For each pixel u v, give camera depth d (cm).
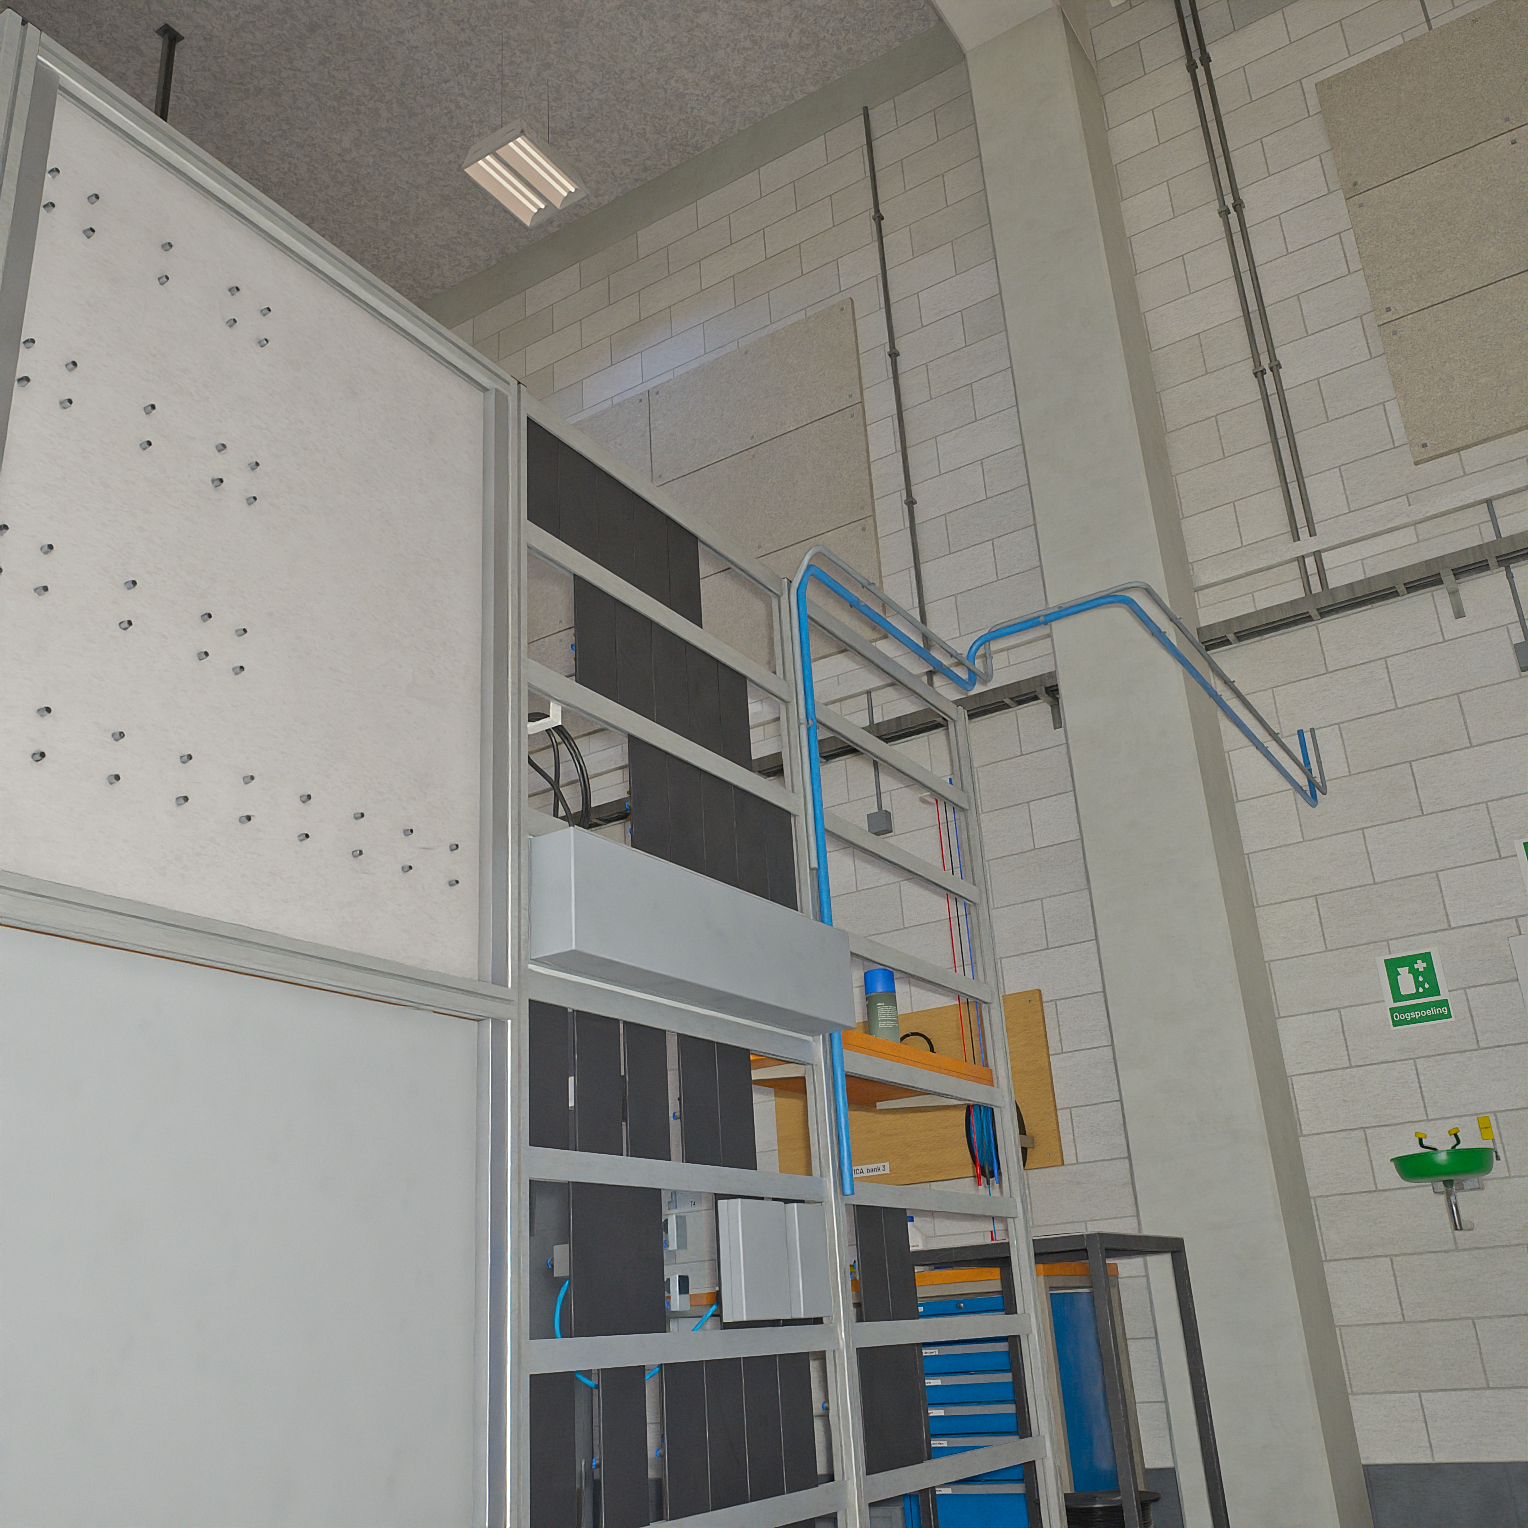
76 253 168.9
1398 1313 462.3
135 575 164.8
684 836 246.6
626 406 764.2
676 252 782.2
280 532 185.6
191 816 163.1
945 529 638.9
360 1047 175.8
